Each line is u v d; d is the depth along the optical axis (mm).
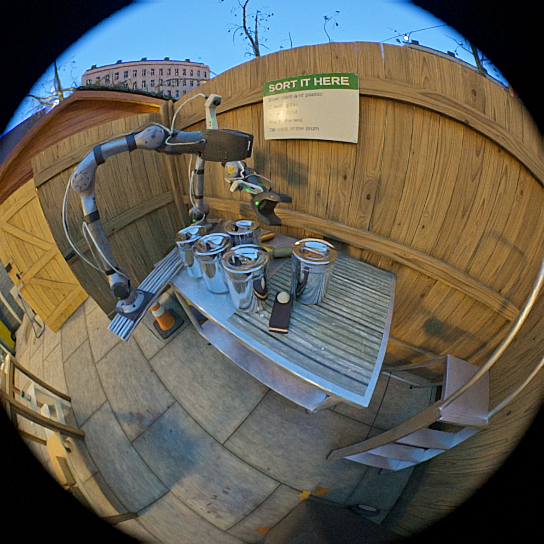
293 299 553
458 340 555
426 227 493
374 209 606
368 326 454
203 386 980
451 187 344
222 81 542
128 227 1077
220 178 1001
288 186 782
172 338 1269
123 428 565
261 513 261
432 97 180
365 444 418
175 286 612
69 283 1234
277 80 426
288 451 641
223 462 564
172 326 1341
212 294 579
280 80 421
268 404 902
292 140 625
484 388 171
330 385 337
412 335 777
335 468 505
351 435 672
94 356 963
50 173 308
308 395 773
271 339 445
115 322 425
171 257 728
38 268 715
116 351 1074
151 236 1304
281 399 927
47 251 839
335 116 438
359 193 607
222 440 689
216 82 556
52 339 878
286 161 707
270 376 874
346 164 568
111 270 376
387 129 387
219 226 1004
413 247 571
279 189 821
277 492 403
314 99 428
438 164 336
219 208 1125
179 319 1405
